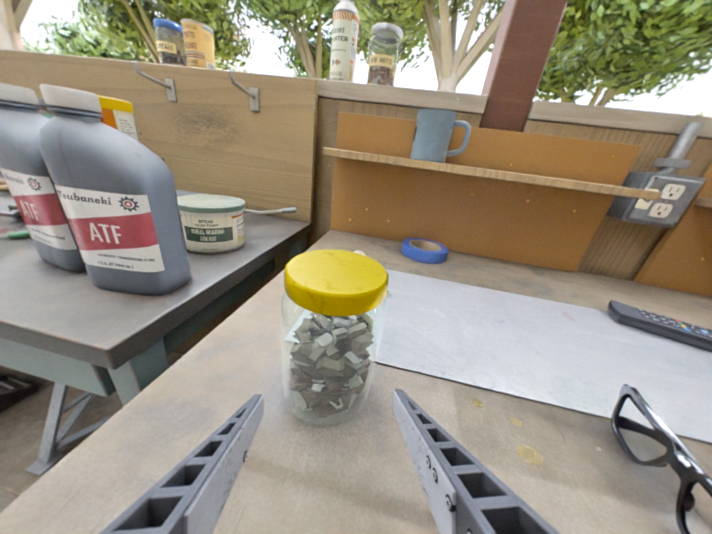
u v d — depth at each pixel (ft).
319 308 0.504
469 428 0.710
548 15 1.601
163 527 0.174
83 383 1.108
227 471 0.259
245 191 2.329
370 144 1.981
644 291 1.868
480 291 1.511
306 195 2.230
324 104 2.037
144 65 2.058
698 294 1.952
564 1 1.563
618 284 1.937
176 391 0.704
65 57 2.158
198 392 0.709
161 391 0.698
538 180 1.567
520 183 1.887
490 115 1.866
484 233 2.082
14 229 1.450
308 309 0.512
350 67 2.055
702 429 0.795
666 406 0.863
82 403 2.599
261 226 2.069
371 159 1.708
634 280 2.037
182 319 1.039
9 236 1.323
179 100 2.115
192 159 2.305
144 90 2.139
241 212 1.537
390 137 1.934
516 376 0.906
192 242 1.421
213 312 1.676
